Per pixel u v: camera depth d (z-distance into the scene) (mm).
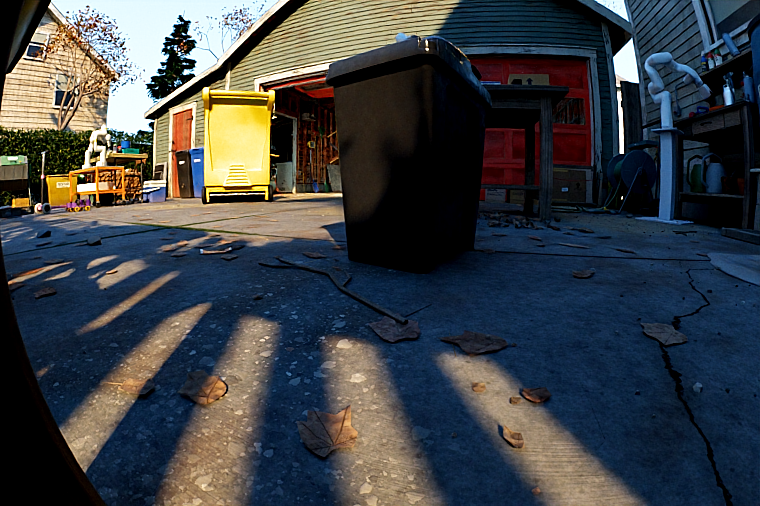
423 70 498
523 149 3885
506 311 389
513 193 3492
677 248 740
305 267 598
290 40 4740
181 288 454
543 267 608
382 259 630
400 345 310
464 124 699
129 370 216
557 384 219
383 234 617
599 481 112
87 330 266
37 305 290
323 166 9107
